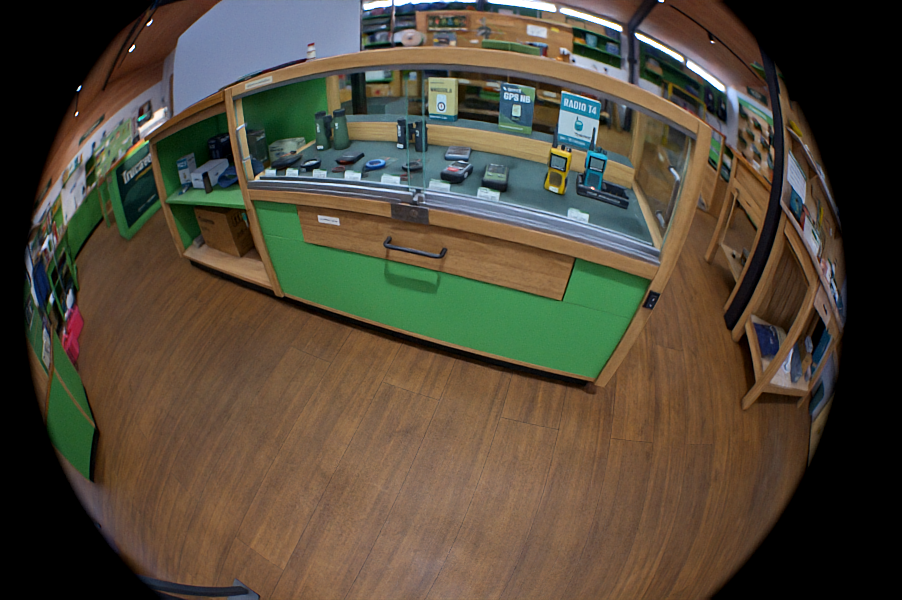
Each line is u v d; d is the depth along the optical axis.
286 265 1.056
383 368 1.075
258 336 1.154
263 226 0.965
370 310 1.050
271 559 0.540
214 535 0.532
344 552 0.615
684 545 0.419
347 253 0.913
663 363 1.040
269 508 0.681
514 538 0.655
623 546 0.548
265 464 0.791
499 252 0.738
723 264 1.544
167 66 2.586
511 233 0.685
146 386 0.896
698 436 0.770
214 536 0.528
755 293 0.877
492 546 0.642
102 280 1.449
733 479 0.526
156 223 1.982
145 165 1.782
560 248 0.664
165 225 1.915
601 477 0.760
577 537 0.623
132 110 2.463
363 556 0.613
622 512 0.650
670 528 0.525
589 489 0.738
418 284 0.899
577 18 2.929
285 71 0.553
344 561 0.592
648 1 1.179
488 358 1.073
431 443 0.888
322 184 0.769
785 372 0.587
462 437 0.901
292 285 1.122
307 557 0.580
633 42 2.667
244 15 0.852
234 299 1.296
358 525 0.688
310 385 1.016
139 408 0.803
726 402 0.834
